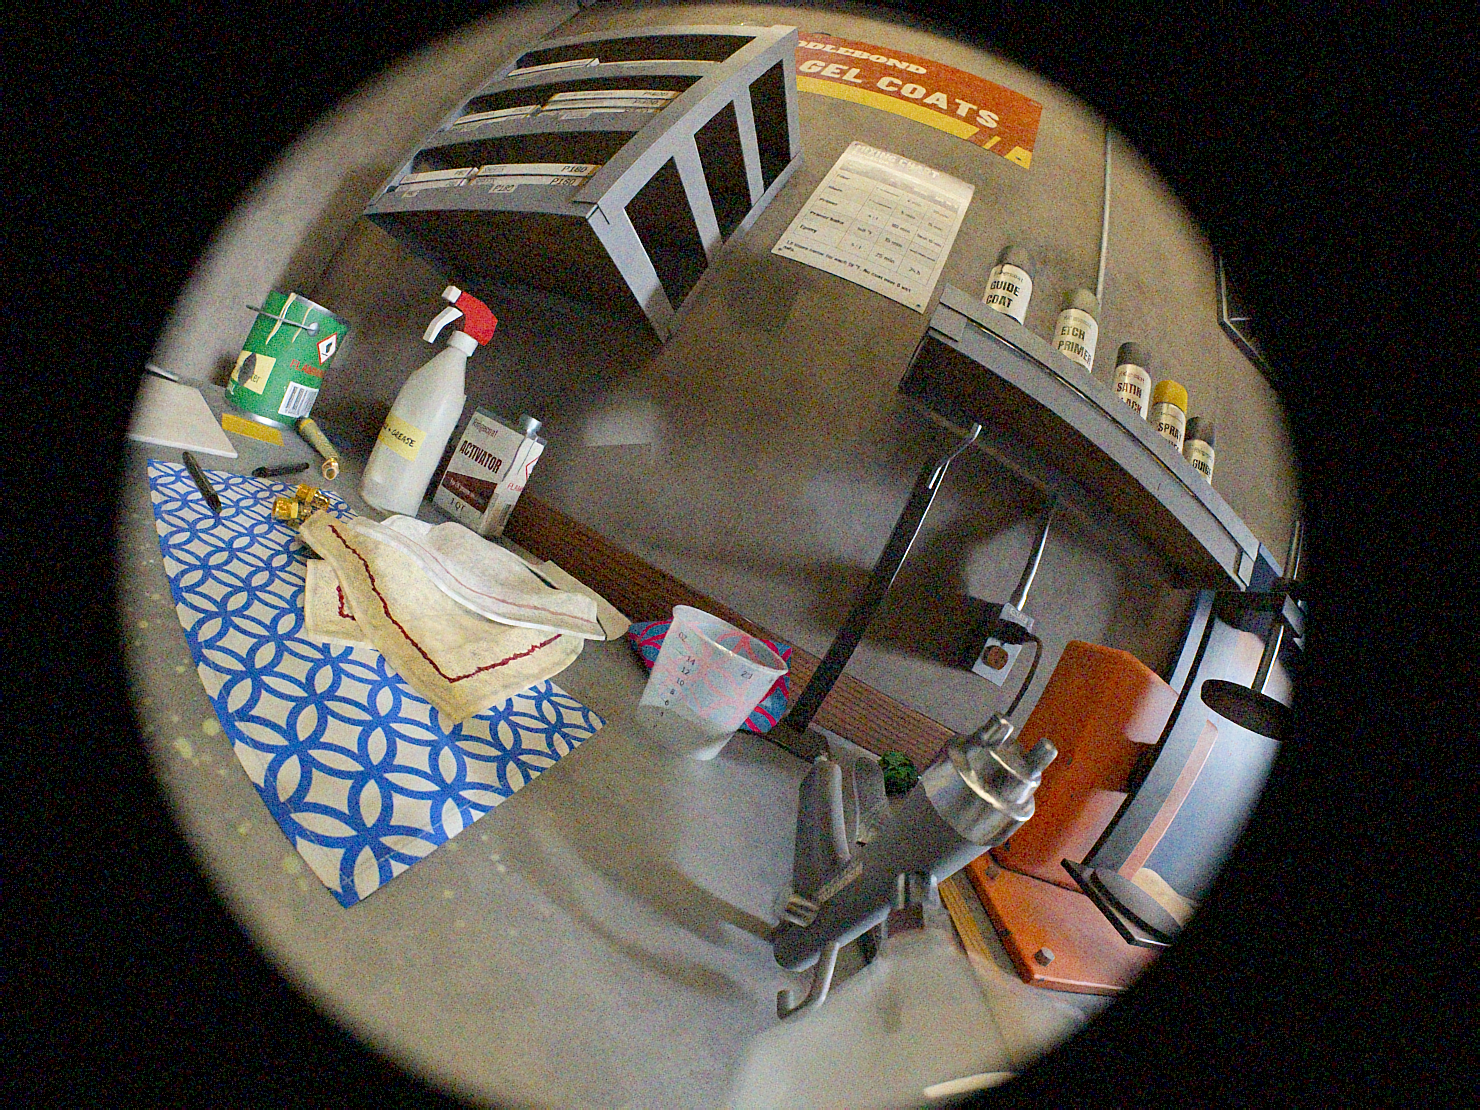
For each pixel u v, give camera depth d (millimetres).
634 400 666
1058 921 212
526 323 714
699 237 542
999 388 453
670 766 294
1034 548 524
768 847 245
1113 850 242
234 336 731
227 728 93
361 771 132
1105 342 516
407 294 797
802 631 611
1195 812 400
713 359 645
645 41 387
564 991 95
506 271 658
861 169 603
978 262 565
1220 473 454
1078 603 530
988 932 204
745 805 287
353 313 844
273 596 177
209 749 80
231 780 79
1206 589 377
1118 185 477
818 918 133
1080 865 245
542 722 259
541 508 645
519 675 290
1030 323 548
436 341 760
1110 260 502
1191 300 453
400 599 257
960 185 565
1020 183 538
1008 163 541
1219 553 312
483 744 205
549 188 356
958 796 104
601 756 262
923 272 583
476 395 727
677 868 192
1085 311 388
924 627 579
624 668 428
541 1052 67
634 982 111
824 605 607
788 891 144
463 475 560
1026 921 208
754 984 128
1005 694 550
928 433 584
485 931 103
